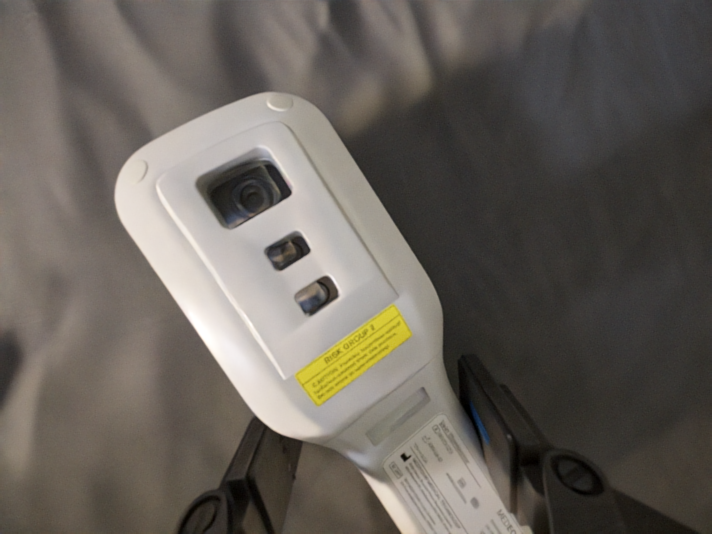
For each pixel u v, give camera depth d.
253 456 0.074
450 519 0.084
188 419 0.114
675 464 0.155
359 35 0.127
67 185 0.108
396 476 0.081
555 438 0.143
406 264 0.075
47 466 0.106
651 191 0.153
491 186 0.138
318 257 0.065
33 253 0.106
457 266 0.134
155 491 0.112
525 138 0.141
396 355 0.073
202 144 0.066
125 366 0.111
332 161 0.072
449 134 0.134
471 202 0.136
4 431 0.104
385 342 0.071
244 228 0.063
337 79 0.125
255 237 0.063
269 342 0.062
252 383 0.066
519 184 0.140
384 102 0.129
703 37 0.160
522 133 0.141
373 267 0.068
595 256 0.147
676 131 0.156
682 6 0.157
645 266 0.153
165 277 0.065
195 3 0.116
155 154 0.065
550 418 0.142
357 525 0.126
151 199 0.063
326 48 0.124
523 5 0.141
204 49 0.116
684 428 0.156
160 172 0.064
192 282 0.064
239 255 0.062
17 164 0.105
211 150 0.063
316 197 0.066
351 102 0.126
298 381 0.066
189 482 0.114
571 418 0.144
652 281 0.153
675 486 0.155
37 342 0.106
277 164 0.068
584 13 0.147
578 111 0.146
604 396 0.148
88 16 0.109
